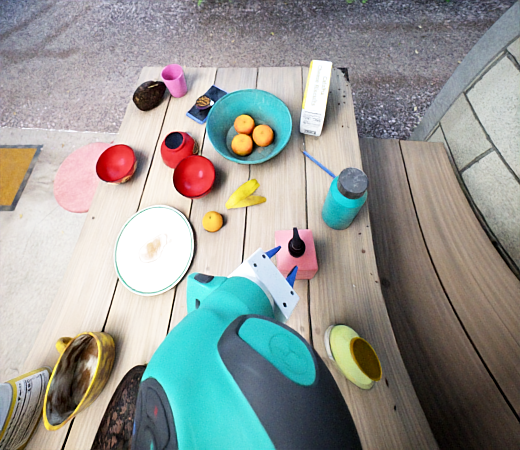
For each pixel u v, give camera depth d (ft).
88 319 2.395
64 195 4.095
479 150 3.309
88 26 8.998
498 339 2.827
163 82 3.565
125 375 2.058
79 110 7.033
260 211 2.670
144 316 2.340
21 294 4.863
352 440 0.890
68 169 4.334
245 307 1.218
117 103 6.970
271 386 0.887
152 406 0.917
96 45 8.378
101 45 8.352
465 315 2.880
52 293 4.777
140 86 3.378
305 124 2.911
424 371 2.734
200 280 1.438
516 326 2.867
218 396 0.909
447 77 5.952
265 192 2.763
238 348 0.965
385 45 6.700
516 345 2.820
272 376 0.897
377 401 1.976
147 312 2.352
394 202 3.424
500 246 3.232
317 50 6.939
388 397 1.980
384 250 3.166
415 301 2.924
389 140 3.873
